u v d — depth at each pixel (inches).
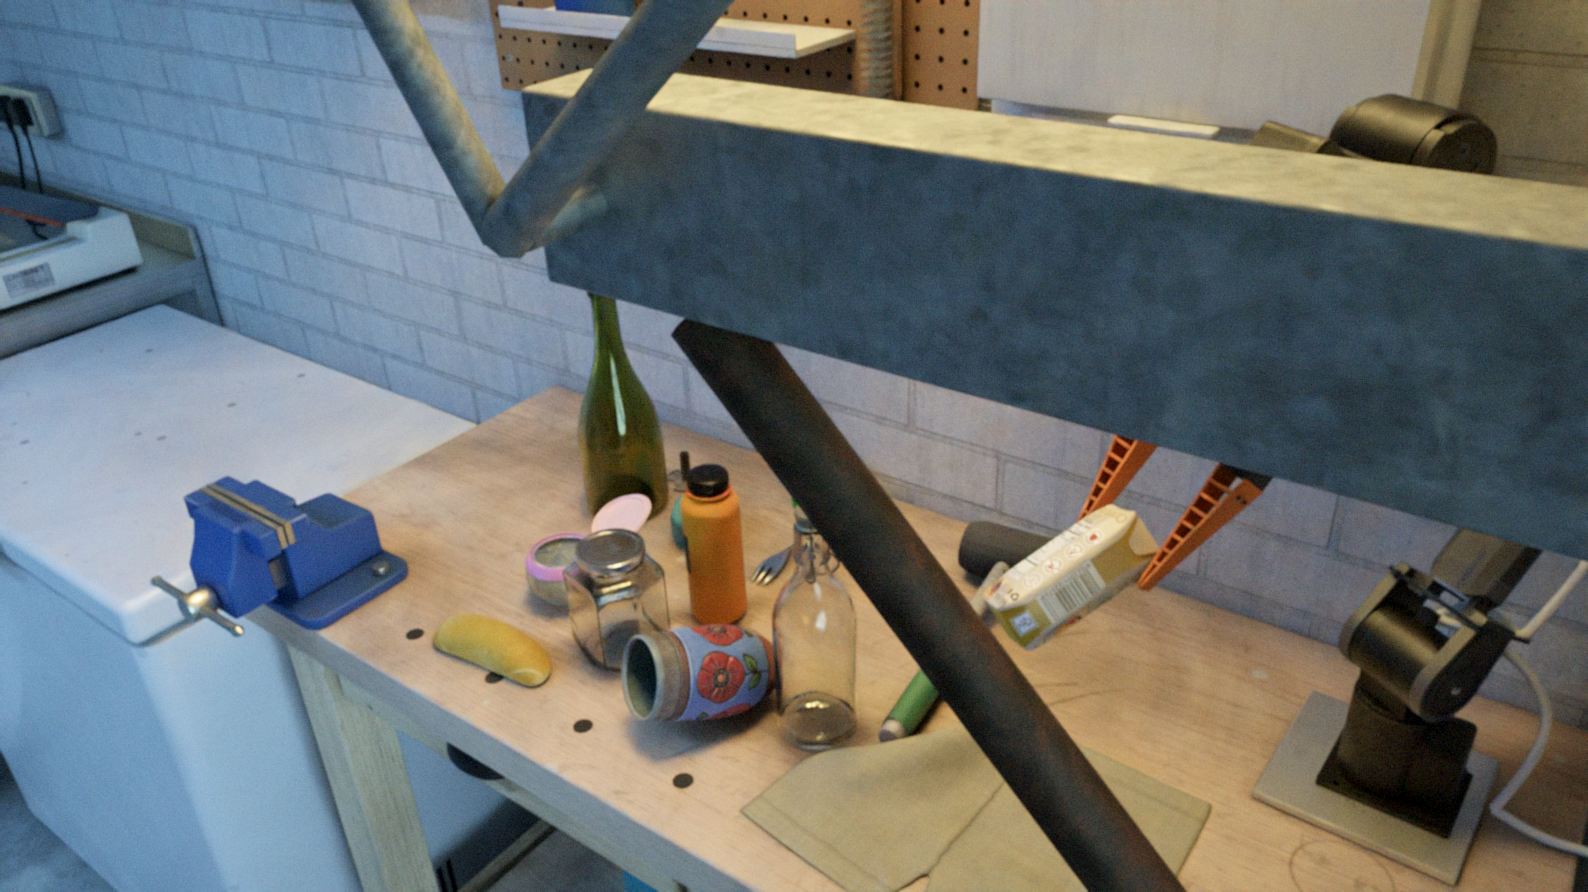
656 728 42.46
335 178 72.20
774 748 41.32
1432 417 15.00
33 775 79.46
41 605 60.22
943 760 39.29
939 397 51.32
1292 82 32.52
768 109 20.28
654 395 62.69
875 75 44.50
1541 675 40.67
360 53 65.60
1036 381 18.33
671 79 22.65
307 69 69.23
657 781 40.21
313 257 77.57
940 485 53.37
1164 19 33.86
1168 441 17.39
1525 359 14.08
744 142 19.83
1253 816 37.73
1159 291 16.50
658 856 38.90
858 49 45.39
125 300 82.97
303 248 77.85
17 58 91.55
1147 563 27.89
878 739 41.47
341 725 55.98
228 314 88.19
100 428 67.58
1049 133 18.20
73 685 63.07
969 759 39.50
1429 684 34.33
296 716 61.34
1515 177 27.65
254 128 75.34
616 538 44.54
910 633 22.96
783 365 23.32
